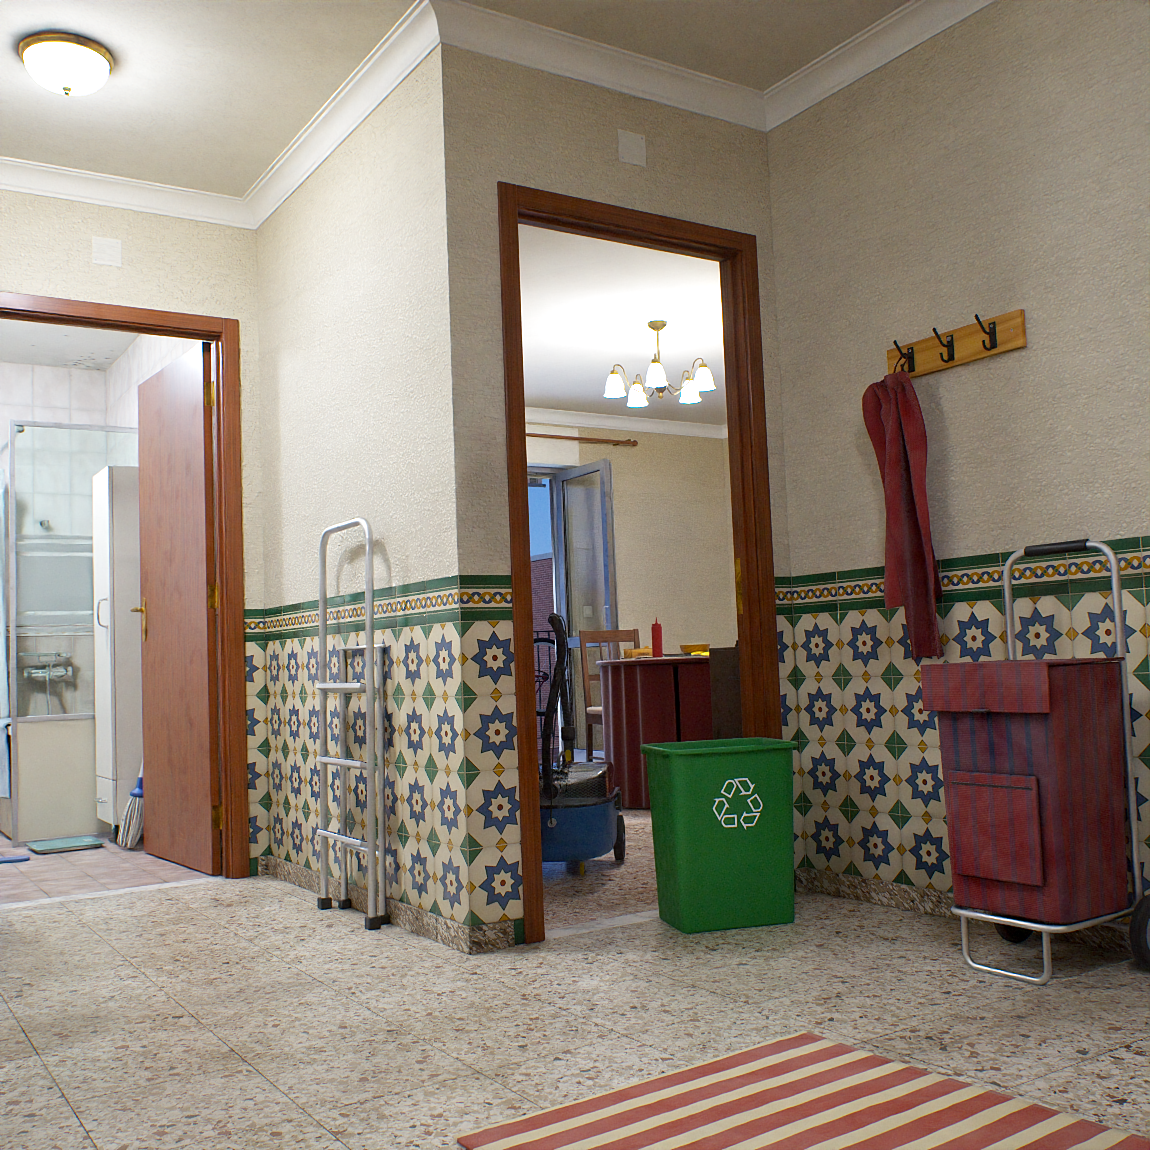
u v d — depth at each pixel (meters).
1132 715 2.825
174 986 2.878
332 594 3.916
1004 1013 2.408
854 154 3.588
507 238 3.317
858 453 3.572
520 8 3.260
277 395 4.386
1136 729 2.816
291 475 4.254
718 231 3.749
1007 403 3.126
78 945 3.357
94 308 4.236
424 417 3.338
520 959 3.016
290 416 4.266
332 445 3.923
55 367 6.800
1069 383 2.971
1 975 3.042
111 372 6.814
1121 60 2.851
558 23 3.346
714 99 3.771
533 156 3.403
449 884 3.197
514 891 3.178
